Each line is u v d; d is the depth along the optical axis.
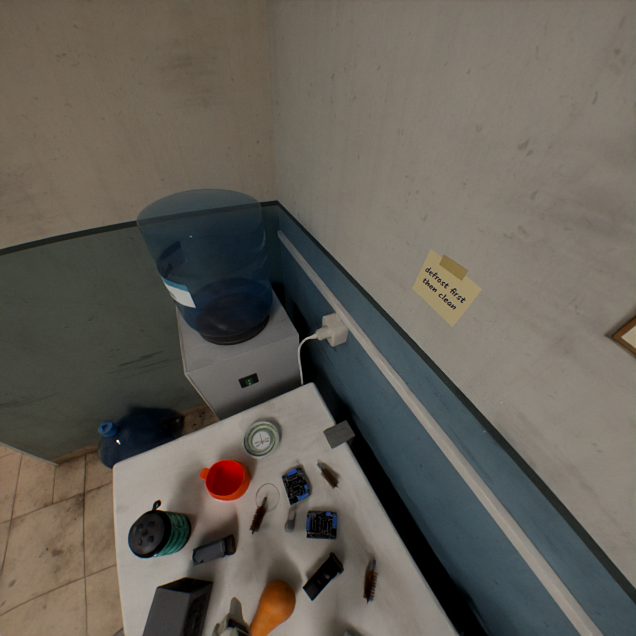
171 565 0.420
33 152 0.447
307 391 0.730
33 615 0.724
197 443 0.596
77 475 1.129
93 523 0.997
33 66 0.361
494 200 0.230
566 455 0.232
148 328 0.912
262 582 0.420
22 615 0.719
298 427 0.650
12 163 0.436
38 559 0.849
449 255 0.299
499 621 0.398
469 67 0.203
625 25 0.110
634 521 0.178
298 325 1.101
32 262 0.579
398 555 0.467
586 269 0.180
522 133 0.189
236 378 0.727
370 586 0.419
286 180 0.701
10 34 0.322
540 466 0.263
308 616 0.389
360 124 0.361
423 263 0.341
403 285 0.394
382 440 0.658
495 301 0.263
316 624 0.381
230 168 0.693
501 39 0.172
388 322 0.464
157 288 0.826
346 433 0.644
